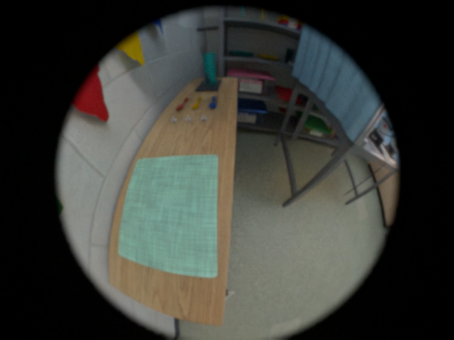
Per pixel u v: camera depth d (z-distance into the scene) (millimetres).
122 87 210
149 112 398
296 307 503
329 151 1355
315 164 1227
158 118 475
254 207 995
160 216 254
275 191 1065
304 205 993
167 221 249
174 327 349
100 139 194
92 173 180
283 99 976
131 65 195
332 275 604
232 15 418
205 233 241
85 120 125
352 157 1346
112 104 200
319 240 818
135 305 191
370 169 1210
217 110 457
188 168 318
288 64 702
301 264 731
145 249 211
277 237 868
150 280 174
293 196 818
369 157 305
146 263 194
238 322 478
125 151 310
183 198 278
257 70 956
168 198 276
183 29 323
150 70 299
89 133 150
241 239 869
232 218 950
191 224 249
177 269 197
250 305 576
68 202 96
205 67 498
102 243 183
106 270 157
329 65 252
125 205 259
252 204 1008
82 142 133
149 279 174
